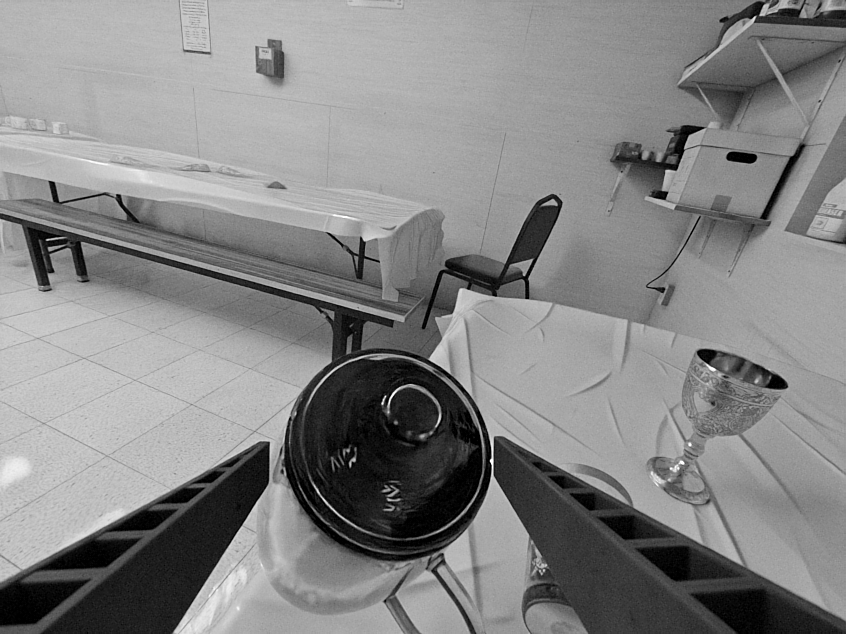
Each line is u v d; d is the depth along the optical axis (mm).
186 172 2021
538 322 811
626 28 1908
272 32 2536
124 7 2863
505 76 2157
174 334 1913
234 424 1412
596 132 2096
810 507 425
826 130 1135
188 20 2717
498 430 464
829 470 491
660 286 2236
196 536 84
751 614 56
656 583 58
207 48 2737
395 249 1633
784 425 576
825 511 422
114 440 1264
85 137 2794
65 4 3040
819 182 1138
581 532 80
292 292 1602
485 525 341
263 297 2480
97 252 2760
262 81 2675
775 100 1503
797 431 567
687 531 369
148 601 67
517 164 2286
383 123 2481
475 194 2428
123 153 2349
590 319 849
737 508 406
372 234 1484
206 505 89
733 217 1317
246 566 968
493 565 308
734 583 57
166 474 1176
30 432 1243
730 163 1298
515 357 647
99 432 1285
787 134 1344
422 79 2312
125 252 1811
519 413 503
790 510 415
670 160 2012
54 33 3175
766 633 56
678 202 1389
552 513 94
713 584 57
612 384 613
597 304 2391
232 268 1665
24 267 2354
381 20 2283
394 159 2534
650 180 2083
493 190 2381
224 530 99
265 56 2497
